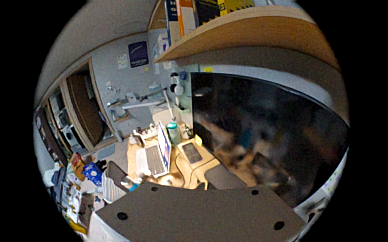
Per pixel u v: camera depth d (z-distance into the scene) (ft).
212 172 1.411
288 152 0.426
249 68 0.887
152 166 1.968
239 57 0.929
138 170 1.875
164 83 4.428
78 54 2.127
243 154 0.821
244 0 0.271
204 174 1.403
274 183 0.528
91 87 6.382
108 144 6.390
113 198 0.974
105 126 9.510
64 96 2.722
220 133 1.050
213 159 1.673
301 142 0.333
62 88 2.341
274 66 0.618
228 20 0.275
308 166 0.265
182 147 1.979
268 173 0.583
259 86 0.535
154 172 1.838
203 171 1.493
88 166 2.857
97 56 3.521
